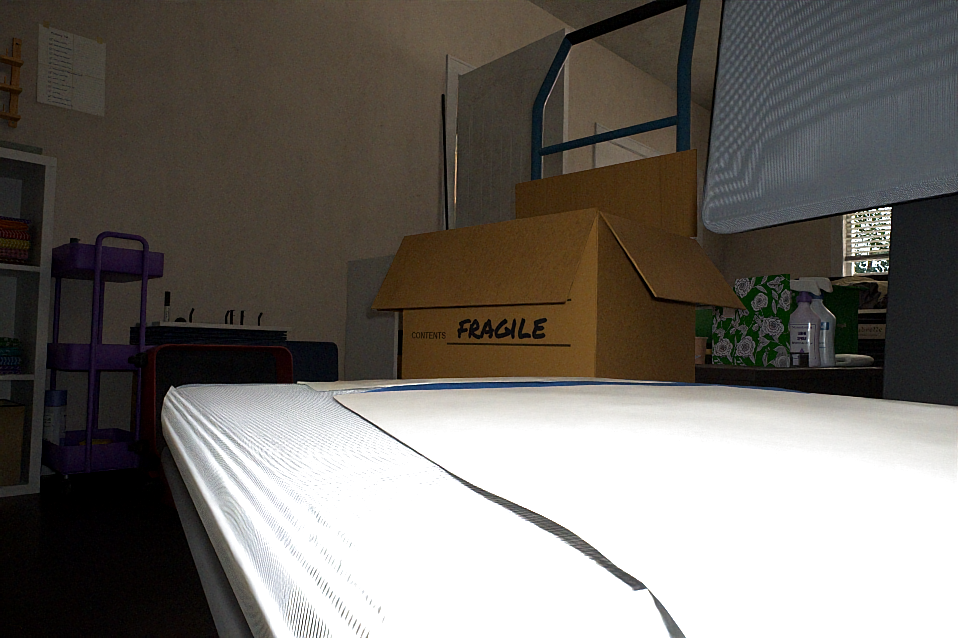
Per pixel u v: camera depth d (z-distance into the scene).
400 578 0.088
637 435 0.184
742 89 0.628
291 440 0.201
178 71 2.718
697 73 5.405
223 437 0.208
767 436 0.188
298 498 0.123
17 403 2.118
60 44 2.414
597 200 1.302
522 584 0.083
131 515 1.833
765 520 0.107
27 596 1.239
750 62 0.624
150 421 2.063
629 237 0.944
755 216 0.594
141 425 2.111
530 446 0.170
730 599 0.079
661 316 1.066
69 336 2.424
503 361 1.039
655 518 0.105
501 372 1.040
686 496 0.121
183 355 2.237
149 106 2.635
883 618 0.080
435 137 3.736
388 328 2.277
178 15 2.721
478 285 1.003
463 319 1.101
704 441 0.179
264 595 0.121
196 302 2.758
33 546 1.538
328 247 3.221
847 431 0.201
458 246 1.089
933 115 0.467
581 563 0.091
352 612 0.084
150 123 2.636
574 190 1.338
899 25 0.496
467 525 0.109
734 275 6.345
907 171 0.481
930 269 0.491
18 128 2.320
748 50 0.629
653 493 0.123
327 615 0.090
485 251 1.037
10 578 1.330
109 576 1.354
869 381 1.970
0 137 2.282
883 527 0.107
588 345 0.934
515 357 1.023
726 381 1.364
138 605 1.209
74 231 2.440
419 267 1.126
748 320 1.598
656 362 1.052
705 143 6.176
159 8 2.667
